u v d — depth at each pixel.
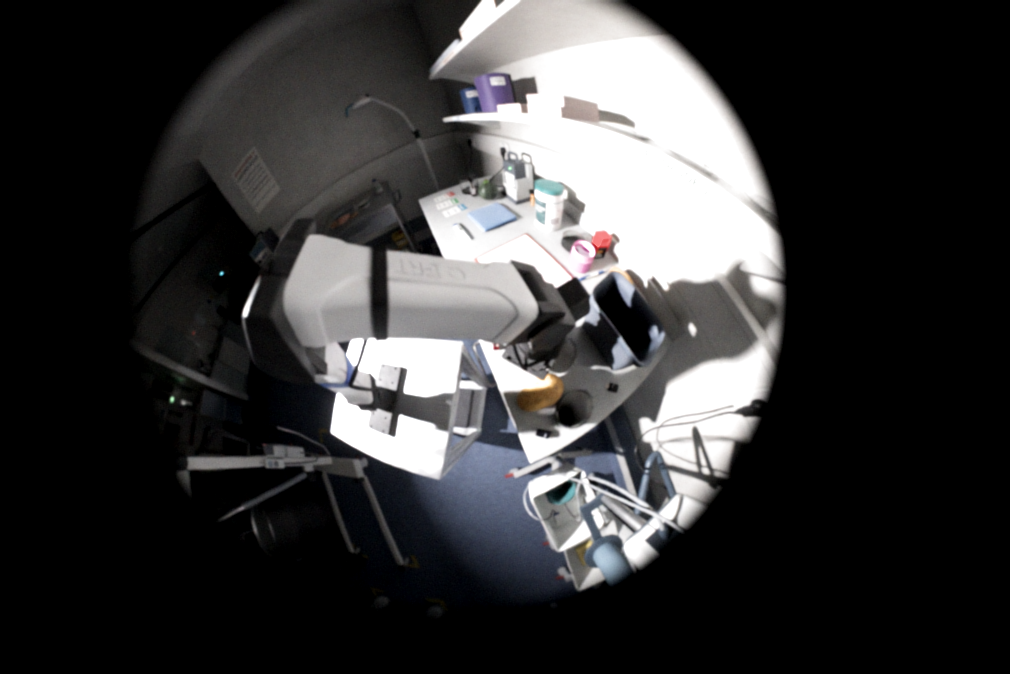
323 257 0.093
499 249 0.610
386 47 0.426
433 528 0.500
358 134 1.012
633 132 0.093
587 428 0.249
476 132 0.931
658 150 0.065
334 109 0.734
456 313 0.126
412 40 0.420
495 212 0.720
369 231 1.259
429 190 1.665
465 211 0.799
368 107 0.848
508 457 0.819
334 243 0.105
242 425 1.124
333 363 0.168
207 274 1.292
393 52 0.483
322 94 0.572
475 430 0.890
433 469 0.282
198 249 1.120
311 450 0.985
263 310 0.053
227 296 2.004
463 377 1.251
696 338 0.147
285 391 1.465
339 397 0.436
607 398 0.269
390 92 0.799
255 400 1.438
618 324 0.330
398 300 0.104
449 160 1.473
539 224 0.615
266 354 0.072
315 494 0.566
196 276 1.081
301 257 0.085
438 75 0.407
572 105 0.166
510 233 0.648
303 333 0.086
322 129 0.825
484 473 0.781
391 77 0.682
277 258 0.091
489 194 0.757
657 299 0.296
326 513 0.432
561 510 0.216
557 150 0.484
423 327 0.129
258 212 1.000
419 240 2.079
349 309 0.093
